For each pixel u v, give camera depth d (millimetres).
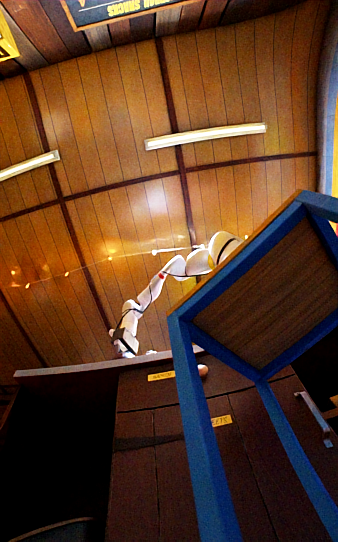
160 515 335
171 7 1274
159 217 2361
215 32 1617
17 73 1605
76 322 2877
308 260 360
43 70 1641
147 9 1255
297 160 2174
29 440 640
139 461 425
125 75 1735
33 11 1143
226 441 433
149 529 324
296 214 298
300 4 1588
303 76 1801
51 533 372
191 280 2722
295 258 356
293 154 2128
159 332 3044
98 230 2369
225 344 428
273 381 548
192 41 1639
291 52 1711
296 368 771
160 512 339
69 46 1456
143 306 1069
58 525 372
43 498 630
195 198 2300
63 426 845
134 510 347
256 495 335
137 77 1752
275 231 307
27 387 712
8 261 2430
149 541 314
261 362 466
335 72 1638
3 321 2804
